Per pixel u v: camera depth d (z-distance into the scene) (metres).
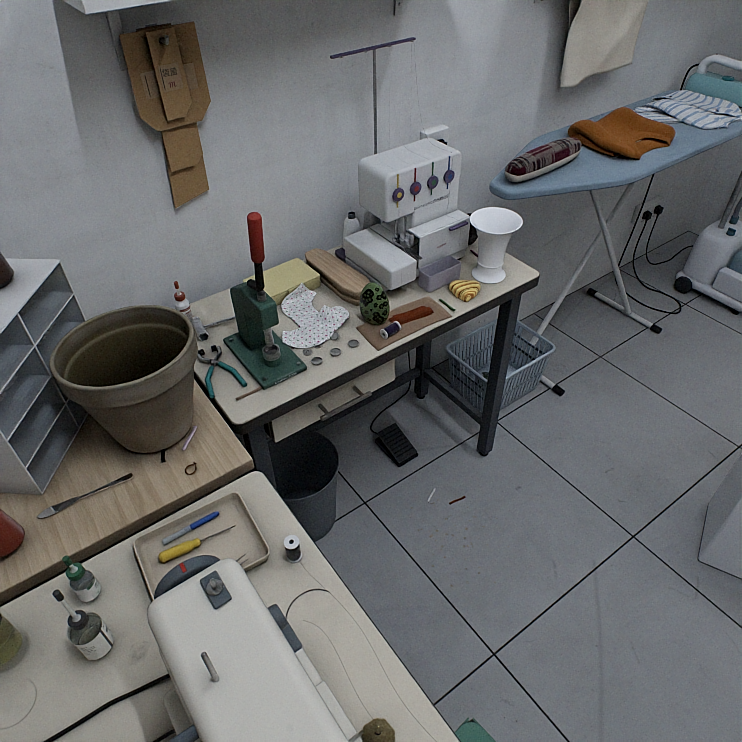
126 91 1.195
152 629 0.610
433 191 1.478
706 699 1.494
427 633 1.633
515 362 2.387
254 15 1.260
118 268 1.393
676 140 1.892
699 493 1.948
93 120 1.189
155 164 1.310
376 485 2.000
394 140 1.666
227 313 1.468
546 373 2.383
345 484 2.006
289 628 0.761
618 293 2.769
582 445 2.107
